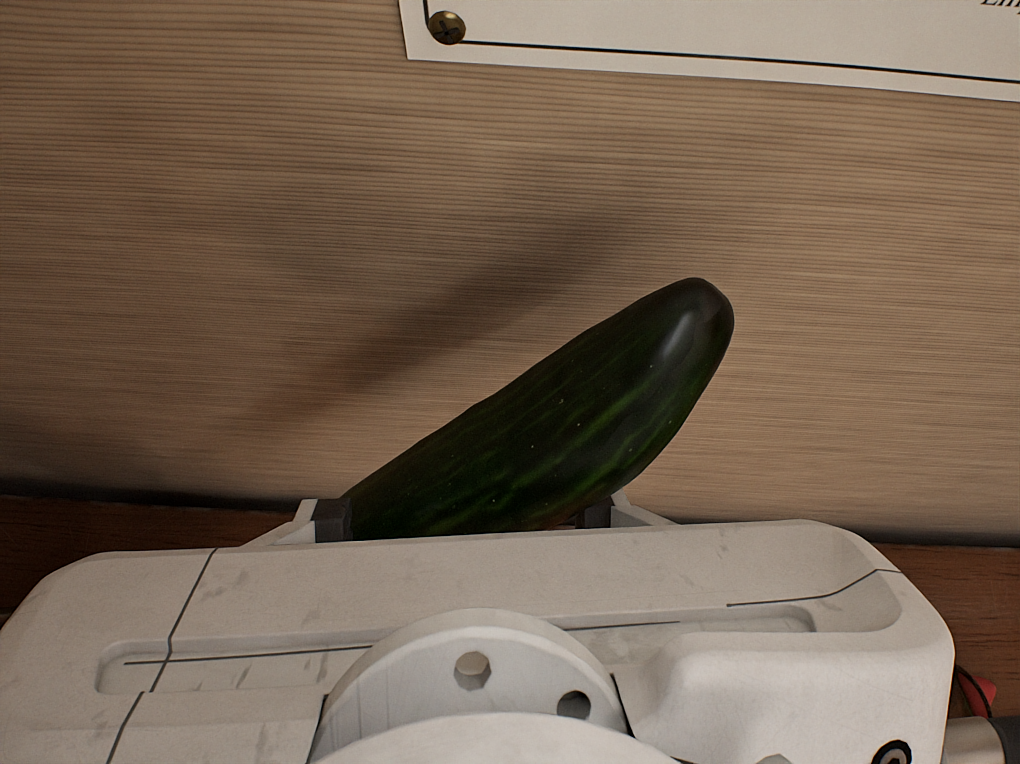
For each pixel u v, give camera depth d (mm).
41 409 387
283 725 128
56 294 283
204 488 495
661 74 180
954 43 166
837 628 153
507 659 129
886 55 170
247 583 169
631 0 161
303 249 251
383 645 131
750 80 180
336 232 242
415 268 257
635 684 136
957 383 315
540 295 269
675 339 187
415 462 233
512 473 207
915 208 218
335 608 161
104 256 259
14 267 268
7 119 202
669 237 236
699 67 176
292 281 268
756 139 197
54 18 172
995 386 316
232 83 188
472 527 217
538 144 202
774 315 274
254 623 156
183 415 385
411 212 231
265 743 124
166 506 490
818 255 241
